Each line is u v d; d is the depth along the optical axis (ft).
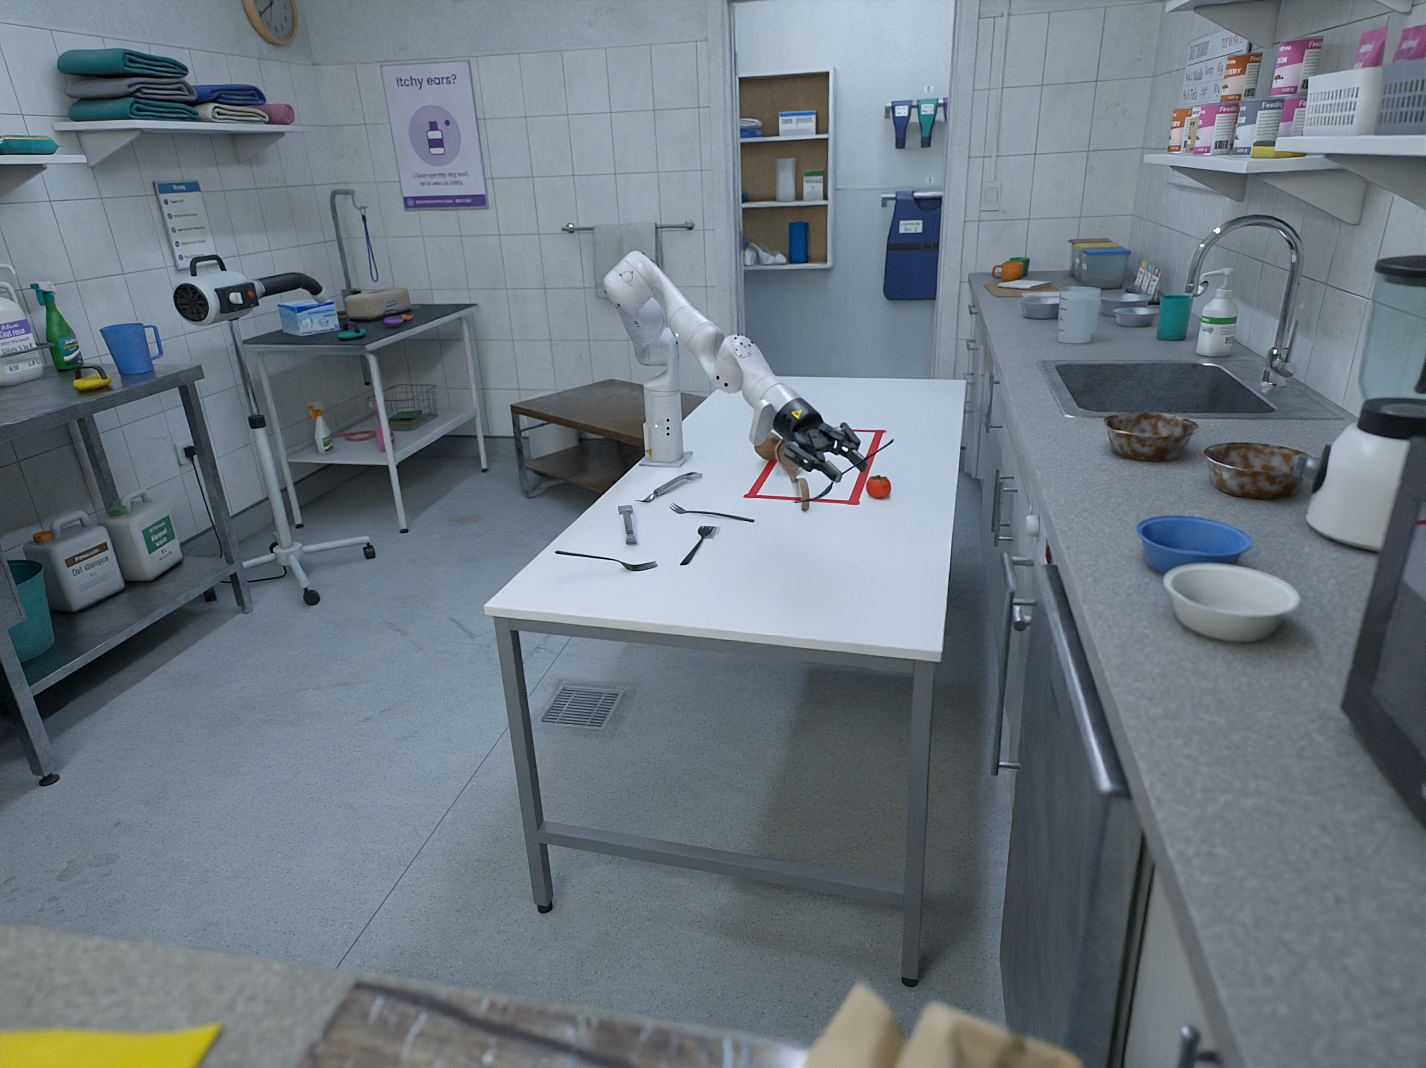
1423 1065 1.910
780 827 6.952
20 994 2.301
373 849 6.943
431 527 12.985
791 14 16.513
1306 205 6.929
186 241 11.642
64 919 6.478
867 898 5.451
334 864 6.818
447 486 14.598
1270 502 4.682
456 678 9.160
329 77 14.043
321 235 14.279
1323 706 3.049
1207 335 7.595
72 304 10.202
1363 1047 1.946
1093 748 3.230
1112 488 4.961
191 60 11.718
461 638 9.922
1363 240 6.026
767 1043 2.063
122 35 10.742
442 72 13.605
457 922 6.243
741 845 6.792
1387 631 2.691
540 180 13.934
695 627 5.030
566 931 6.124
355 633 10.141
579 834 5.946
